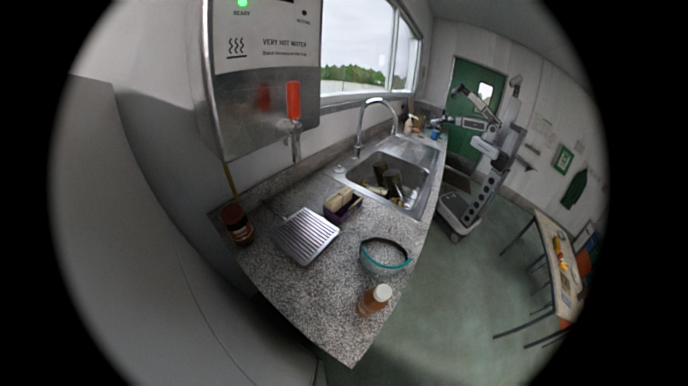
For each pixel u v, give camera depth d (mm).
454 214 1452
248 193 556
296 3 196
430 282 1141
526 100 1150
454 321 807
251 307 589
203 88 186
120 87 119
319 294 376
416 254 469
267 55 229
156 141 254
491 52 1223
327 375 609
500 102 1549
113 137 109
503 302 762
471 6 732
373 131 1214
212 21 125
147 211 188
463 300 934
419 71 1753
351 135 1006
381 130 1346
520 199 1806
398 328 866
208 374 61
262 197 620
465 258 1278
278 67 260
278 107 308
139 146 217
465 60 1659
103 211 61
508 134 760
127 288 53
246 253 454
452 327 770
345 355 247
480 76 1626
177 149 311
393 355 699
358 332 294
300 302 355
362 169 968
